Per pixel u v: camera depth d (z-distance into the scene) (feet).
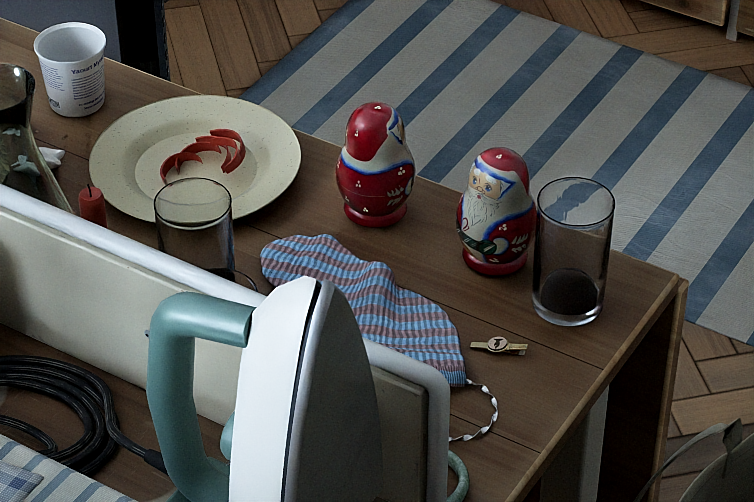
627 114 9.908
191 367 3.917
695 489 4.938
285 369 3.596
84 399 4.398
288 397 3.614
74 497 3.812
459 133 9.785
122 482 4.230
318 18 10.609
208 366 4.256
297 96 10.029
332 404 3.689
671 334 5.485
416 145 9.708
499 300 5.223
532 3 10.722
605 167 9.570
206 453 4.297
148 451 4.168
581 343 5.093
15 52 6.123
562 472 5.677
